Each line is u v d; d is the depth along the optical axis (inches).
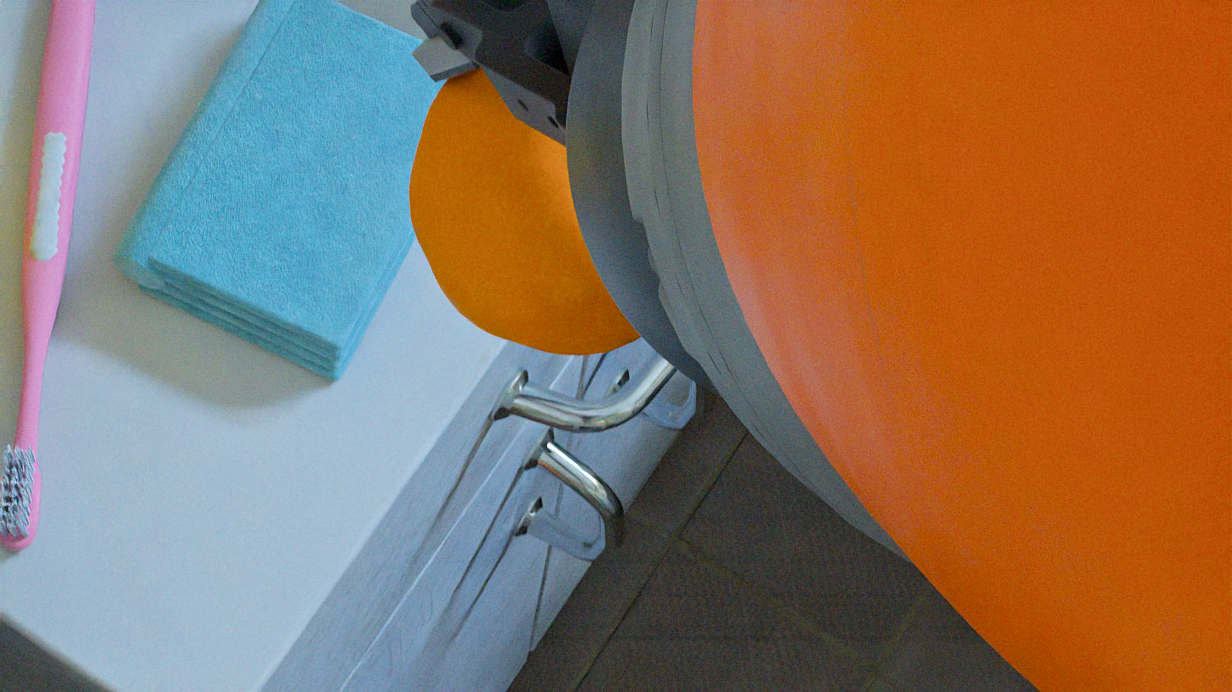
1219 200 4.23
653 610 60.94
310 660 30.86
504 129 16.51
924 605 61.44
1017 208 4.89
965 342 5.27
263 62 28.88
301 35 29.03
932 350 5.50
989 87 4.97
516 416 32.83
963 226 5.16
